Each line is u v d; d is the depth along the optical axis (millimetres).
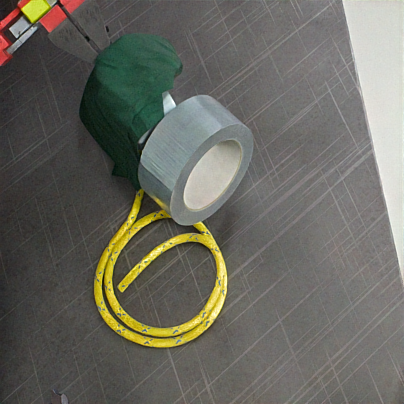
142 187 795
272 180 861
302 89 905
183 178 761
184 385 776
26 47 949
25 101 918
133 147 810
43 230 851
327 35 933
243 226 841
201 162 852
